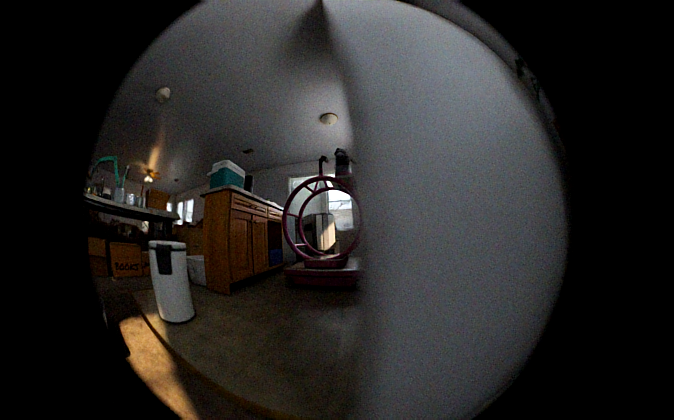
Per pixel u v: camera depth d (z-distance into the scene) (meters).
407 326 0.056
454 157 0.063
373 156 0.069
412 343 0.054
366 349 0.077
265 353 0.419
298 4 0.412
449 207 0.061
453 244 0.059
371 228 0.067
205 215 1.133
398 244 0.063
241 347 0.421
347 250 1.305
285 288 1.332
